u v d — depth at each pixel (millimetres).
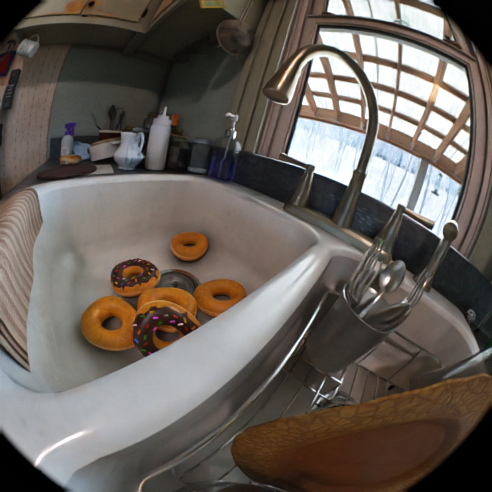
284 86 150
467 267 147
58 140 494
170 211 458
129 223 377
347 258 257
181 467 63
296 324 283
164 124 442
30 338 62
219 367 67
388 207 289
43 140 426
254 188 518
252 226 388
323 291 280
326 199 387
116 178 310
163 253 429
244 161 521
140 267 309
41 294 128
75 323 179
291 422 57
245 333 88
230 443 109
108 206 319
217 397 82
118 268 283
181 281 373
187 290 354
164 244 456
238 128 513
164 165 527
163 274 364
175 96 723
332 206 380
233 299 302
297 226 320
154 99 798
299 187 339
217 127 581
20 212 99
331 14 174
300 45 314
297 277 149
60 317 158
